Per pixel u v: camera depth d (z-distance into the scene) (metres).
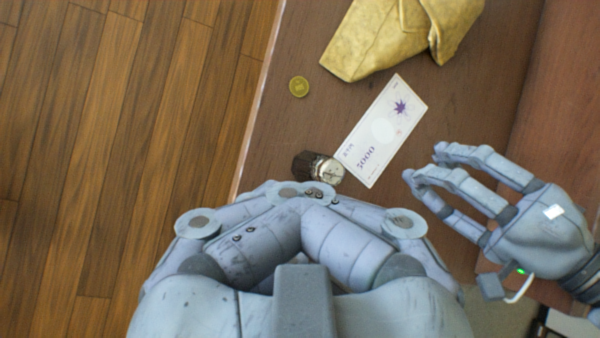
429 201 0.411
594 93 0.424
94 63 1.092
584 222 0.281
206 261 0.107
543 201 0.295
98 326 1.174
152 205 1.194
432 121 0.476
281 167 0.408
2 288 1.068
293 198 0.138
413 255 0.111
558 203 0.290
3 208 1.048
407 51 0.426
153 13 1.134
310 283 0.075
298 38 0.399
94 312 1.166
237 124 1.266
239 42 1.238
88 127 1.104
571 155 0.434
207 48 1.203
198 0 1.177
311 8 0.401
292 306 0.070
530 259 0.303
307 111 0.412
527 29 0.519
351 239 0.115
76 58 1.073
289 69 0.399
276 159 0.405
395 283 0.092
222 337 0.079
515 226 0.297
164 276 0.103
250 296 0.087
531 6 0.517
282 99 0.400
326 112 0.421
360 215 0.129
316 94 0.414
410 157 0.470
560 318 1.788
